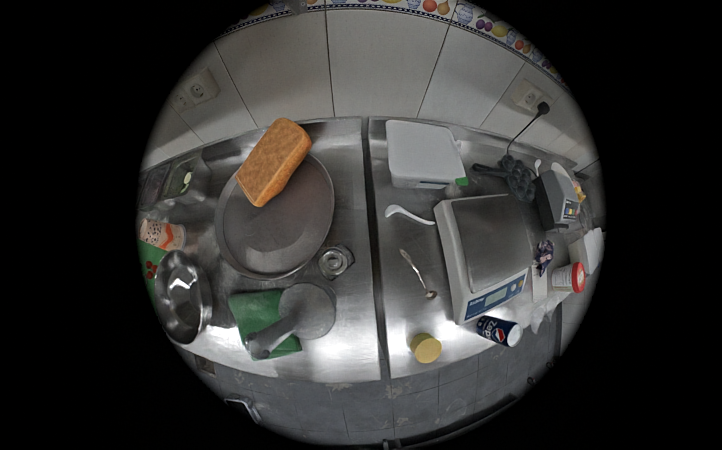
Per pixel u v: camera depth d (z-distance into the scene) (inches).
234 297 11.45
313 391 33.40
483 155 20.45
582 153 19.90
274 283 13.51
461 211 13.08
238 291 12.75
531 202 18.10
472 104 15.82
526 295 14.48
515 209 13.77
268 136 13.72
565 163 23.37
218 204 14.24
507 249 12.33
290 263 14.23
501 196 14.07
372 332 12.91
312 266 14.38
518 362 37.40
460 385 35.71
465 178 13.65
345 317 13.19
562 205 13.84
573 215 14.09
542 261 14.63
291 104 14.89
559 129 15.92
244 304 11.23
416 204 17.02
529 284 14.95
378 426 29.55
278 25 6.73
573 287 11.11
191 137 13.77
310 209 15.98
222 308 11.86
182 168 13.73
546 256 14.61
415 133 14.90
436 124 18.26
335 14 6.95
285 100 14.19
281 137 13.42
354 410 31.88
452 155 14.46
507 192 18.85
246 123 15.49
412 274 14.82
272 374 10.37
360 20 7.66
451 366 38.55
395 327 13.17
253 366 10.32
